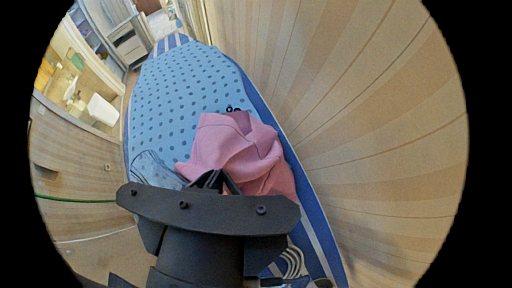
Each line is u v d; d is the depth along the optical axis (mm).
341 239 228
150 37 1180
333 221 254
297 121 269
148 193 57
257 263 52
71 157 328
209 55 324
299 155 324
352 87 114
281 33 173
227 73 299
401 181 74
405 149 67
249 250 59
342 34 87
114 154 912
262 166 160
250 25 237
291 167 238
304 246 189
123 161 1021
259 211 50
